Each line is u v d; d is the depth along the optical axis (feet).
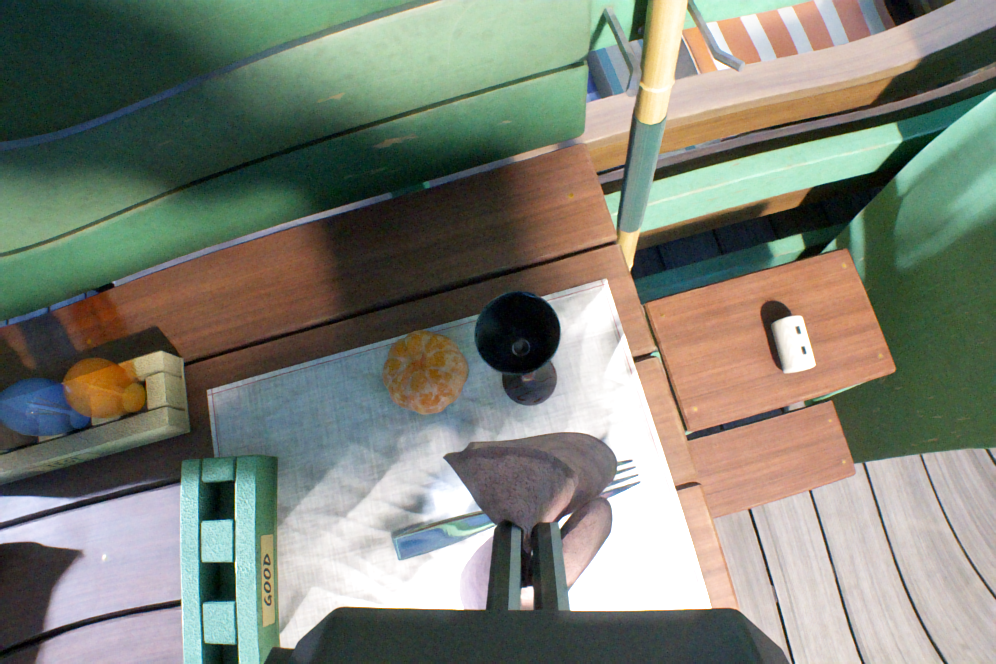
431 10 1.137
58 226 1.435
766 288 2.797
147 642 1.498
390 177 1.662
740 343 2.747
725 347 2.751
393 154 1.565
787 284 2.789
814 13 2.976
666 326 2.810
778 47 2.960
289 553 1.513
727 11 1.502
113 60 1.025
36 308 1.788
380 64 1.247
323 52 1.170
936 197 2.392
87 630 1.527
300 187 1.600
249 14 1.021
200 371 1.680
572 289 1.600
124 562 1.564
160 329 1.733
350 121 1.399
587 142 2.441
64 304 5.150
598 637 0.377
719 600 1.364
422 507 1.501
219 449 1.609
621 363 1.532
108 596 1.544
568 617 0.396
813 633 3.737
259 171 1.487
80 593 1.556
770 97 2.406
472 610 0.406
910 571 3.749
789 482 3.291
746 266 3.852
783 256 3.840
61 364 1.753
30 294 1.701
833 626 3.730
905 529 3.820
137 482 1.619
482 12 1.175
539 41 1.296
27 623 1.554
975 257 2.282
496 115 1.516
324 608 1.467
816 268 2.790
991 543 3.742
